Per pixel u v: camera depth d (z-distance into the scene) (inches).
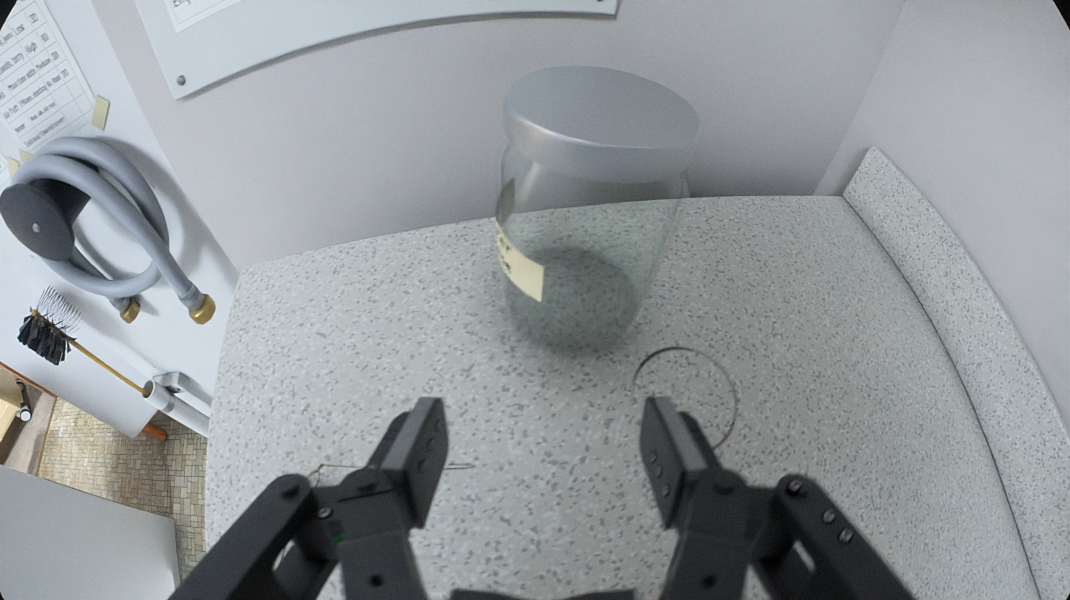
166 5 3.95
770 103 11.25
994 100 4.88
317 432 7.22
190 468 33.78
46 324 7.93
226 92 6.91
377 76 8.36
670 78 10.16
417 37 7.77
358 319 8.89
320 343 8.46
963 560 4.51
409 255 10.11
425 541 6.17
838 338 9.02
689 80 10.27
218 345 17.69
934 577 4.55
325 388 7.81
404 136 10.16
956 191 7.76
